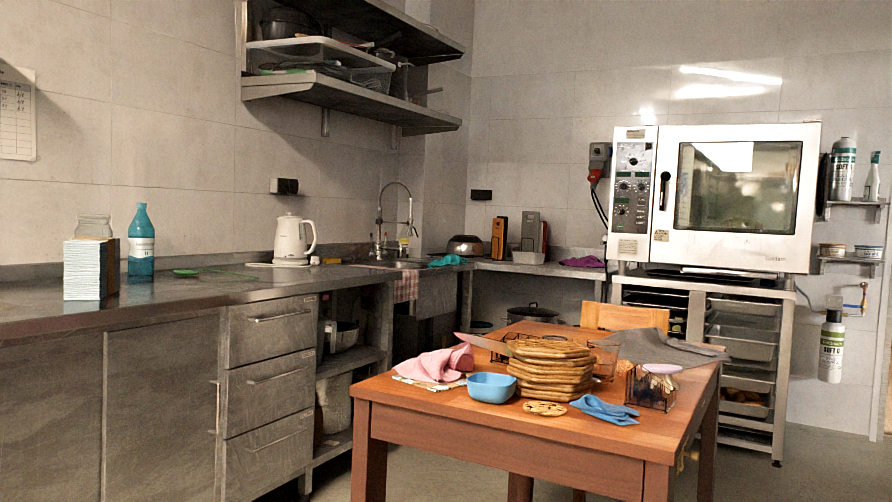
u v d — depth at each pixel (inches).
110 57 94.41
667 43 157.63
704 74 153.93
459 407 52.55
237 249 118.49
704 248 126.43
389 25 132.71
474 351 73.24
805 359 146.83
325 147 138.66
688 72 155.53
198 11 107.37
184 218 107.65
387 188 161.29
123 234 98.10
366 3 118.96
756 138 121.47
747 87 149.85
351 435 111.04
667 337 84.05
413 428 55.20
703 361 73.23
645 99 160.35
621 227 133.39
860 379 142.25
